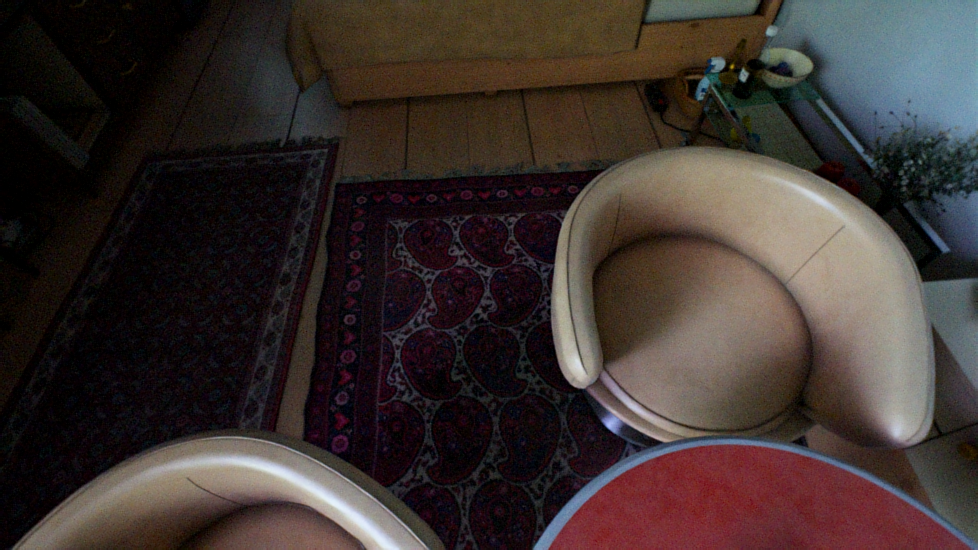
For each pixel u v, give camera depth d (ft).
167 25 8.155
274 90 7.868
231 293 5.614
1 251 5.480
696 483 2.247
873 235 3.066
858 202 3.201
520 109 7.335
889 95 5.110
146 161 6.984
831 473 2.247
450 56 6.852
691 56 7.173
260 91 7.869
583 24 6.605
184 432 4.711
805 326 3.598
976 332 3.391
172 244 6.076
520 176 6.501
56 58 6.204
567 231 3.206
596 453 4.443
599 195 3.338
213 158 6.955
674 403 3.292
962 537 2.082
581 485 4.292
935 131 4.631
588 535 2.145
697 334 3.582
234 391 4.925
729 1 6.613
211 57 8.498
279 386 4.944
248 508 3.049
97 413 4.854
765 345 3.490
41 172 5.990
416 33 6.571
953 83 4.425
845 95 5.708
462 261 5.739
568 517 2.188
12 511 4.367
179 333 5.342
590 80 7.409
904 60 4.904
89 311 5.555
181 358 5.169
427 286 5.561
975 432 3.205
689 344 3.537
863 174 5.530
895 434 2.478
